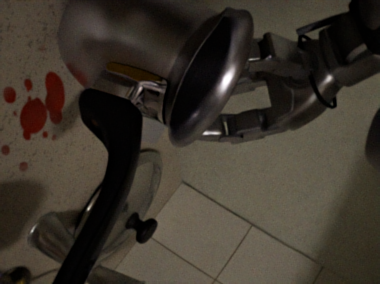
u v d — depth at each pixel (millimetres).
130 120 179
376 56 273
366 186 662
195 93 257
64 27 209
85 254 133
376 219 627
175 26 188
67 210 358
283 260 594
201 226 630
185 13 192
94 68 203
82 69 209
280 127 354
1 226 270
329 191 661
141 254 607
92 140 337
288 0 935
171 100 186
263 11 910
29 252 328
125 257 604
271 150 708
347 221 630
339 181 671
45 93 247
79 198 369
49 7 207
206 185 676
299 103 332
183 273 589
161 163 495
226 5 922
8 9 179
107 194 150
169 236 622
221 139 372
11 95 216
